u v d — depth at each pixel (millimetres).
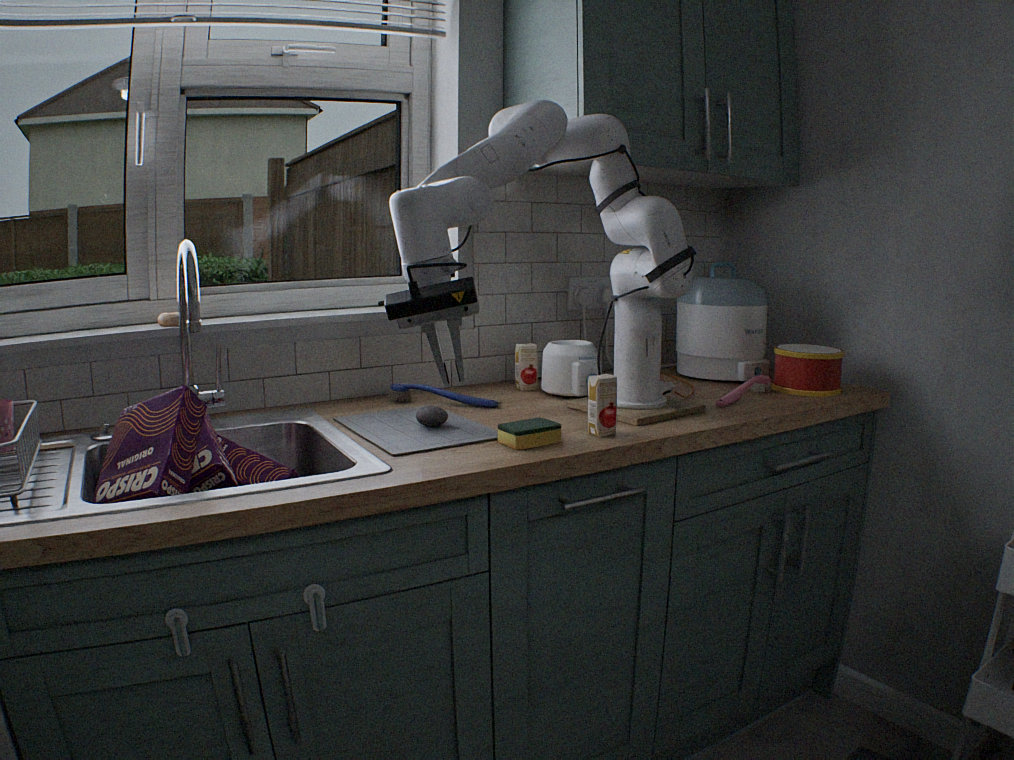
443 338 1726
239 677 936
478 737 1228
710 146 1639
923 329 1621
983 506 1503
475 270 1740
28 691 806
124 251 1474
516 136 1134
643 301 1449
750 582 1563
